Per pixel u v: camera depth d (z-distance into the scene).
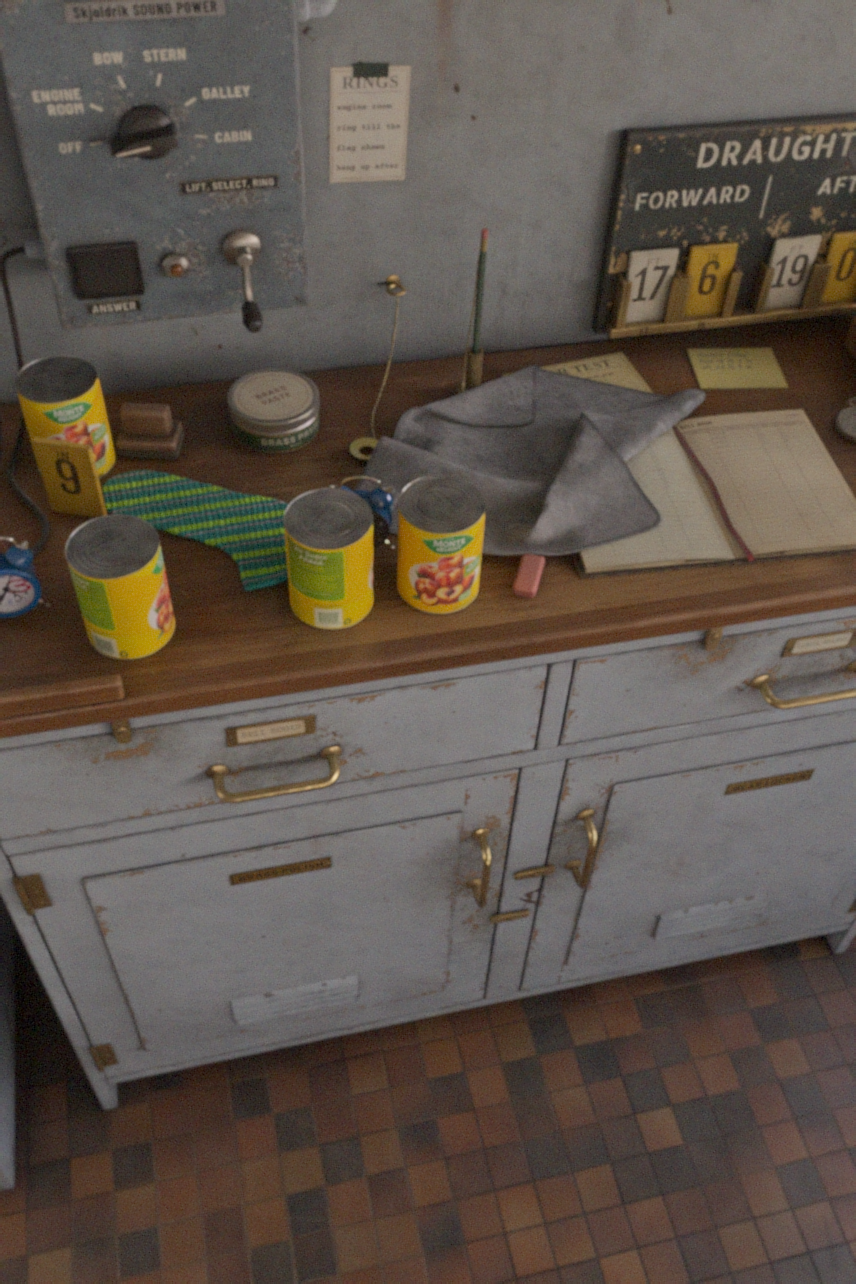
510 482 1.170
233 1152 1.614
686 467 1.216
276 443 1.201
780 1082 1.709
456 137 1.152
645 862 1.457
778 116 1.216
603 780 1.298
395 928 1.434
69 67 0.911
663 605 1.091
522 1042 1.733
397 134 1.135
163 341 1.244
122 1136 1.622
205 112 0.960
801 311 1.368
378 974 1.516
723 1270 1.540
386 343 1.311
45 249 1.015
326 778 1.116
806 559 1.139
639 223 1.253
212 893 1.276
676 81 1.162
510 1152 1.628
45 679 1.003
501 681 1.121
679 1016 1.770
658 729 1.250
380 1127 1.644
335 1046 1.718
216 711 1.056
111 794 1.111
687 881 1.524
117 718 1.004
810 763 1.369
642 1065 1.717
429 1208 1.576
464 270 1.265
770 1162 1.633
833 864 1.589
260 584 1.079
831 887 1.643
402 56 1.082
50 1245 1.528
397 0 1.045
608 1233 1.564
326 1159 1.613
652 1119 1.666
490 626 1.064
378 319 1.285
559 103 1.151
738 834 1.460
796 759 1.355
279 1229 1.551
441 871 1.356
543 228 1.249
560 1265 1.536
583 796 1.314
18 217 1.110
